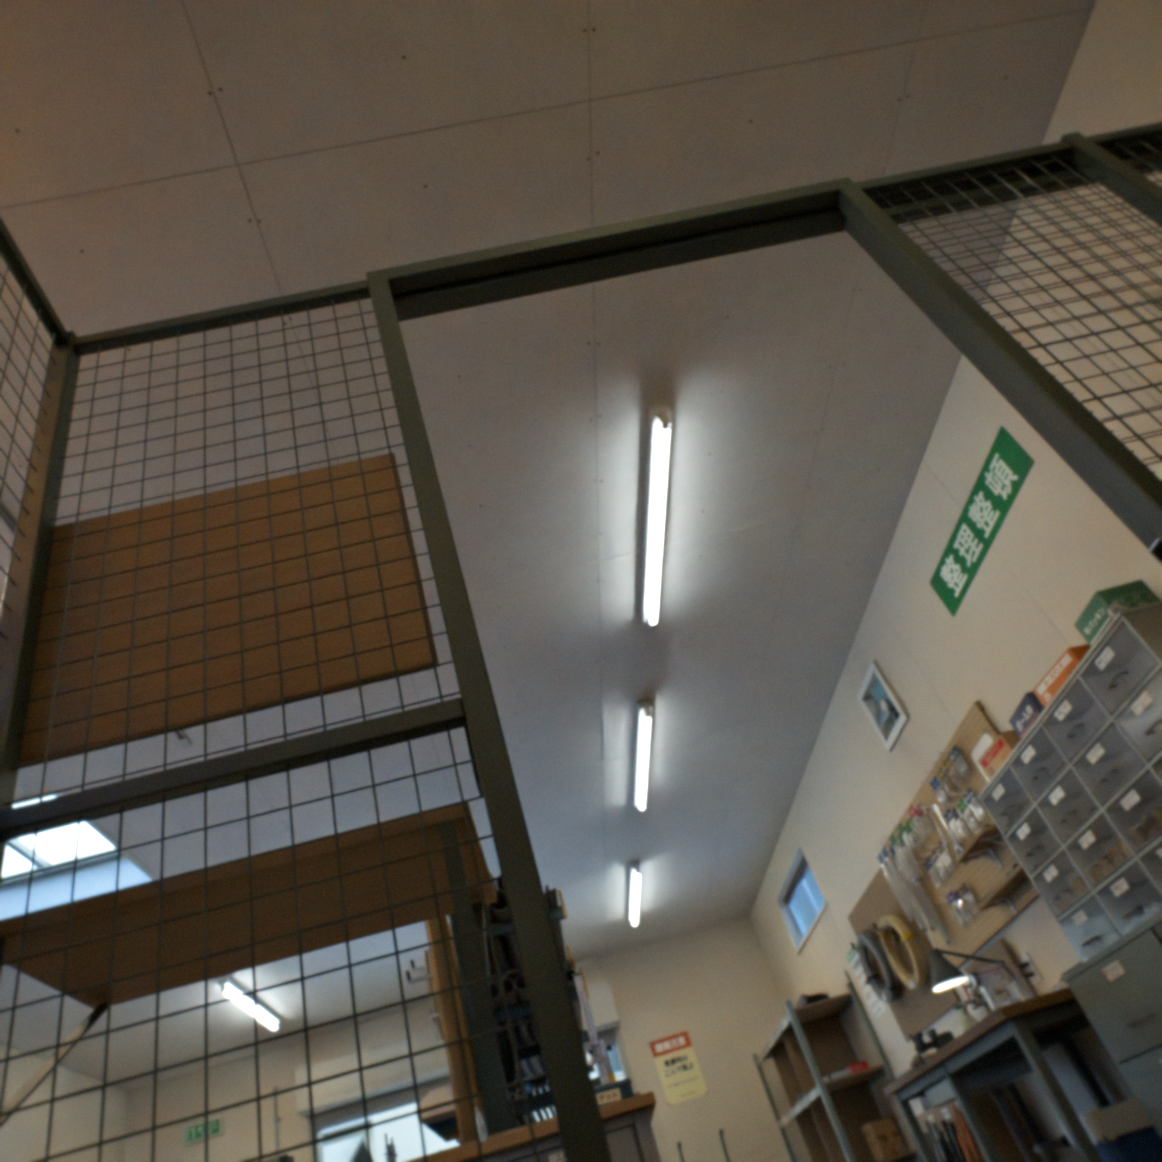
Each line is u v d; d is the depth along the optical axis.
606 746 4.925
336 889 1.082
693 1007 7.808
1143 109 2.272
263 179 2.169
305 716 3.983
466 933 0.910
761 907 7.766
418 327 2.592
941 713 3.967
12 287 2.220
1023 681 3.323
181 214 2.184
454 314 2.588
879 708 4.662
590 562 3.634
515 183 2.332
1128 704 2.456
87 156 2.035
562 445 3.094
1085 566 2.861
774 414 3.233
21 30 1.827
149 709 1.141
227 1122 7.496
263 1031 7.364
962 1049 3.311
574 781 5.167
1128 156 1.867
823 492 3.655
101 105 1.964
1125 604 2.520
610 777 5.244
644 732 4.730
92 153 2.033
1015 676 3.365
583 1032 4.193
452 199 2.323
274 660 1.176
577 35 2.093
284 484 1.395
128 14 1.850
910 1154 5.448
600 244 1.738
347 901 1.118
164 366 2.488
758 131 2.386
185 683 1.163
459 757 4.615
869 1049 5.912
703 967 8.014
